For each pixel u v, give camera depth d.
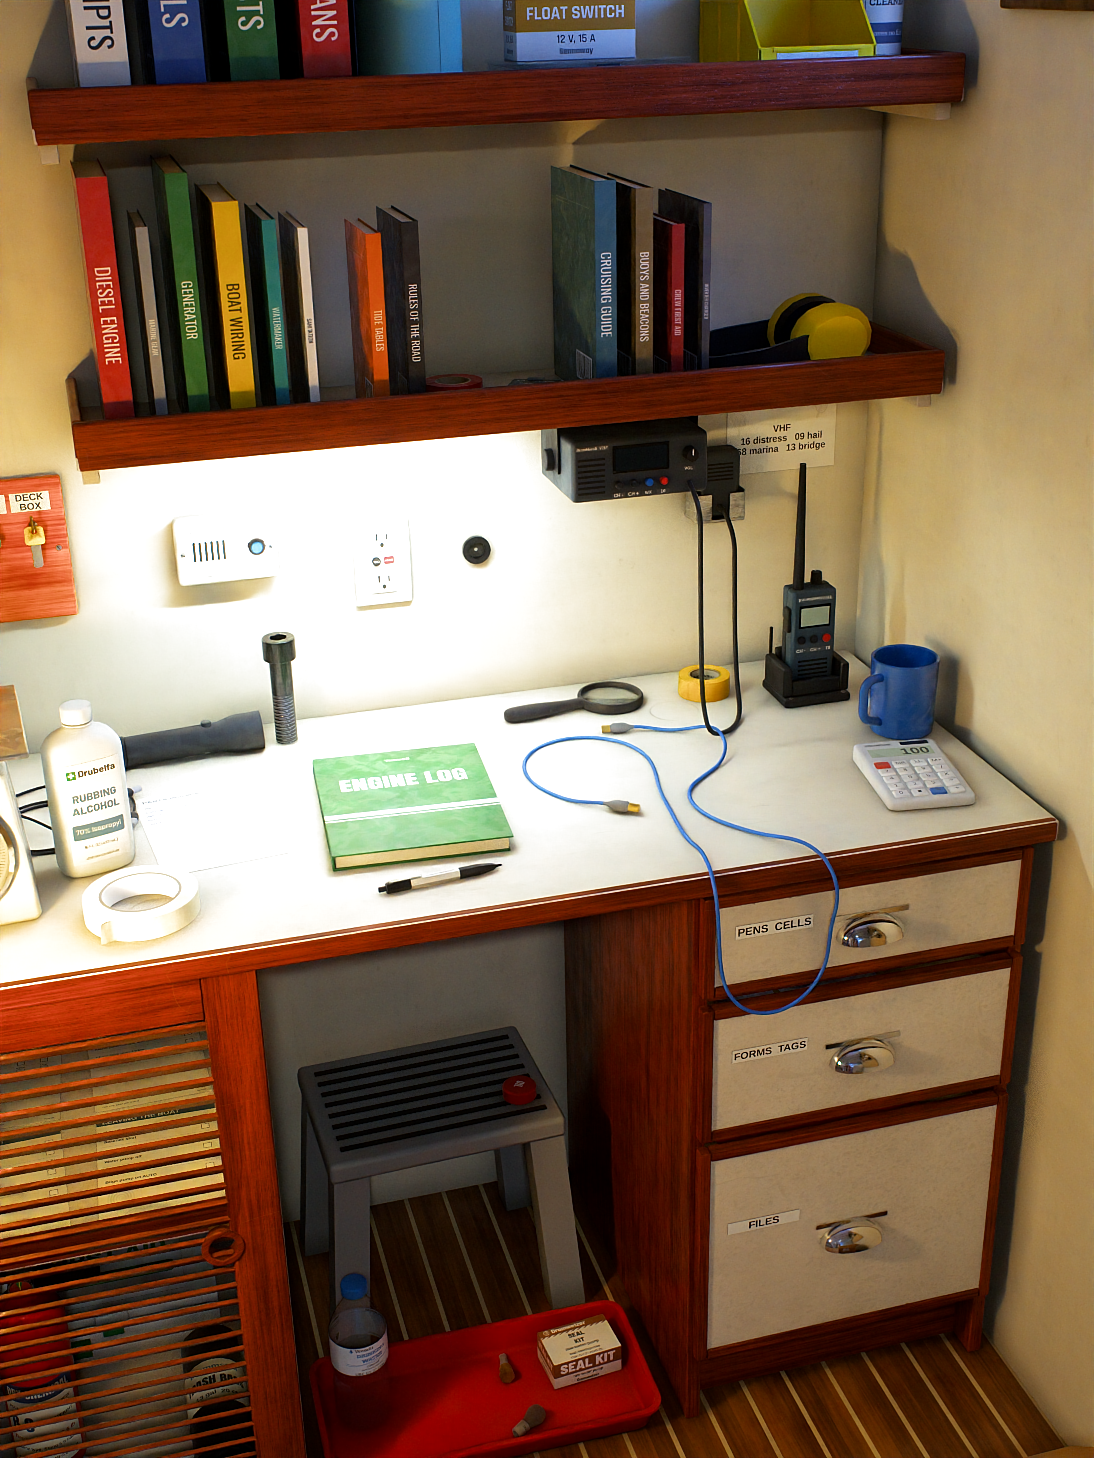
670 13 2.002
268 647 2.079
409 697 2.241
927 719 2.102
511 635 2.247
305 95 1.706
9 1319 1.976
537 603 2.239
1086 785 1.866
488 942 2.415
